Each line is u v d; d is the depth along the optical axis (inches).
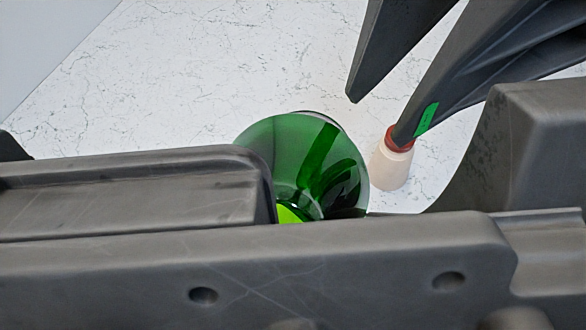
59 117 24.84
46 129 24.41
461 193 2.40
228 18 28.67
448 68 4.63
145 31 28.51
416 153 21.87
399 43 6.16
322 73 25.35
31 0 23.88
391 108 23.57
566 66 5.16
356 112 23.58
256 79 25.44
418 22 6.07
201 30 28.18
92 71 26.76
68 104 25.36
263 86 25.10
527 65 5.37
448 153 21.74
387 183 20.04
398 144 5.89
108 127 24.18
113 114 24.69
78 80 26.40
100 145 23.52
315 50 26.45
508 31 4.79
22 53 24.55
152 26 28.74
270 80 25.32
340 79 24.99
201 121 23.96
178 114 24.36
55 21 25.86
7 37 23.33
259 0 29.49
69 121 24.62
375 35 5.65
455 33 4.43
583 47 5.09
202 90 25.25
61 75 26.75
